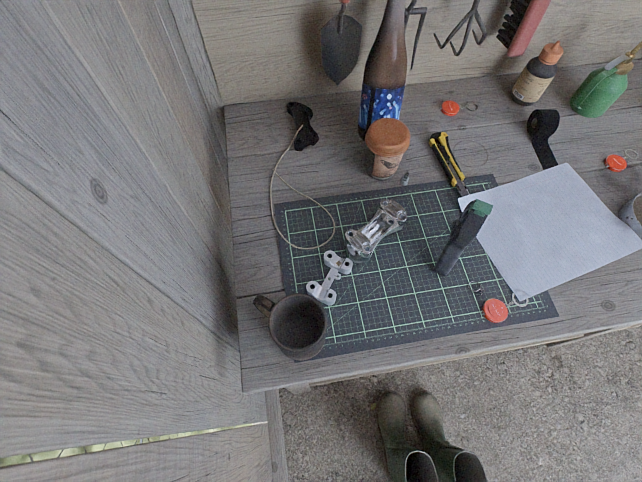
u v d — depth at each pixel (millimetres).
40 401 194
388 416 1261
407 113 789
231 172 712
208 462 455
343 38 641
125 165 343
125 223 325
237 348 748
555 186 705
